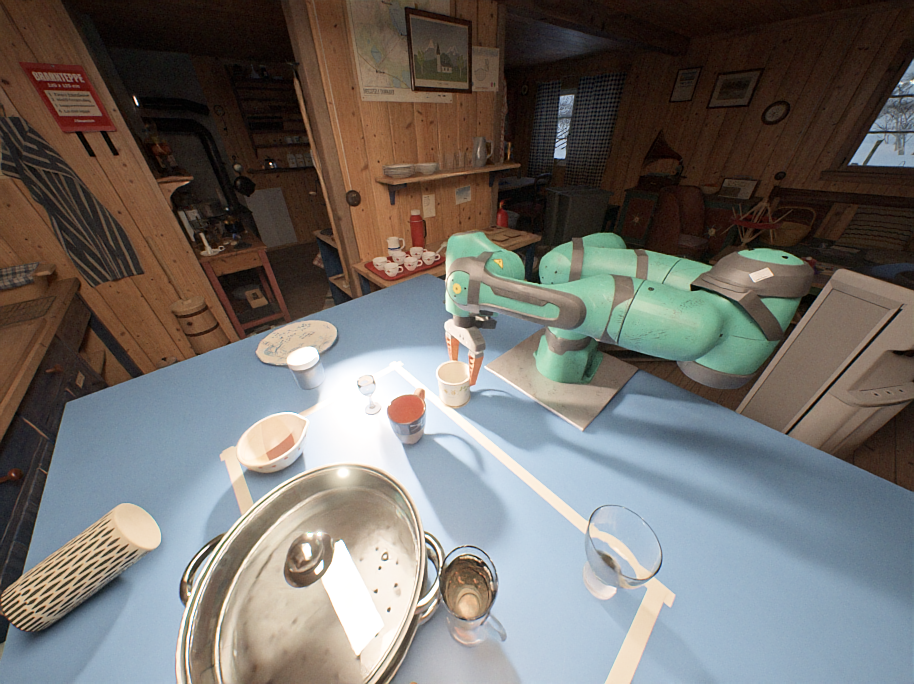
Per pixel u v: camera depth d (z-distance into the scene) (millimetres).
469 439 719
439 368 798
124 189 1717
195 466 680
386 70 1548
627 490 609
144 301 1969
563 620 452
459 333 735
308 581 391
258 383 902
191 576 426
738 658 415
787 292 385
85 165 1597
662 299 421
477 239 617
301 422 705
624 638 434
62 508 610
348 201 1671
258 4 2094
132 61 3037
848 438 1327
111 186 1686
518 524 562
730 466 645
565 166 4778
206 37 2740
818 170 2986
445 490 619
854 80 2657
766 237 2952
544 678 405
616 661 415
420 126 1781
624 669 409
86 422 795
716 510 573
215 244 2262
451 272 543
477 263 524
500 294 504
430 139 1854
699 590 476
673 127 3687
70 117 1483
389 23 1474
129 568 522
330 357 997
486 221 2446
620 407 787
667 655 419
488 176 2267
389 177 1706
